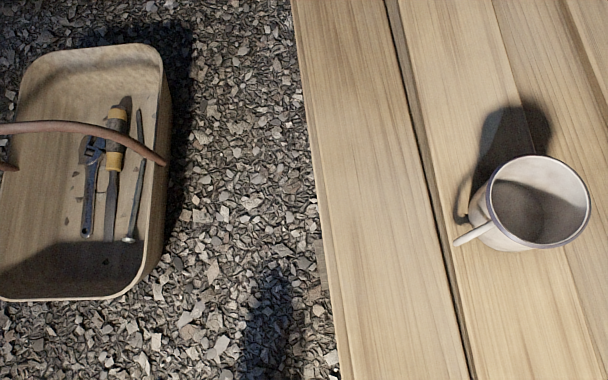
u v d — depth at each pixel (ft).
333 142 1.577
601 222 1.425
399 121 1.563
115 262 2.221
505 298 1.345
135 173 2.349
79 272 2.234
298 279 2.074
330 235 1.545
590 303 1.363
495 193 1.424
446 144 1.513
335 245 1.475
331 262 1.518
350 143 1.566
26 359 2.165
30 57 2.712
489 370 1.296
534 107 1.567
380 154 1.538
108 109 2.494
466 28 1.629
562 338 1.292
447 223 1.439
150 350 2.091
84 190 2.331
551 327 1.304
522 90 1.592
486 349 1.313
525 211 1.394
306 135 2.284
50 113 2.335
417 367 1.327
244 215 2.190
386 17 1.700
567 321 1.303
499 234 1.207
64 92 2.404
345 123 1.591
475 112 1.530
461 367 1.309
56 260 2.254
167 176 2.275
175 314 2.113
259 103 2.377
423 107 1.566
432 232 1.435
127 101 2.490
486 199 1.179
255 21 2.519
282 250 2.104
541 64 1.610
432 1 1.684
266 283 2.092
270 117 2.343
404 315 1.375
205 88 2.457
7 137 2.557
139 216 2.274
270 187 2.232
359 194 1.508
